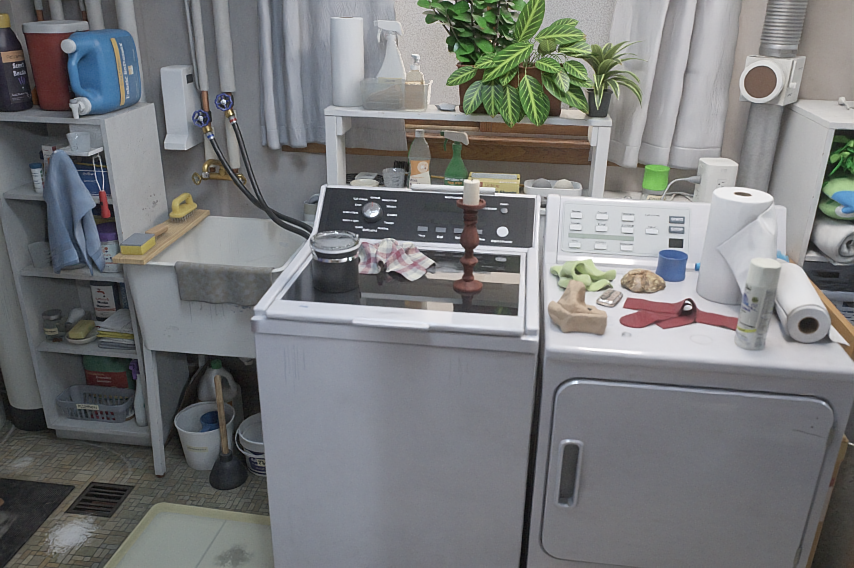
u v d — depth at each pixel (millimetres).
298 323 1741
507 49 2256
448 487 1874
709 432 1701
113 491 2581
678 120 2442
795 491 1732
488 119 2339
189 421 2775
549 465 1800
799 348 1685
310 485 1931
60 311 2699
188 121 2638
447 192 2271
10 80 2345
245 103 2715
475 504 1883
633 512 1817
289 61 2509
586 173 2648
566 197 2188
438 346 1721
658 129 2451
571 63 2241
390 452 1855
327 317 1723
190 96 2641
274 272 2262
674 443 1725
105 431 2778
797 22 2225
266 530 2406
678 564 1860
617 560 1881
